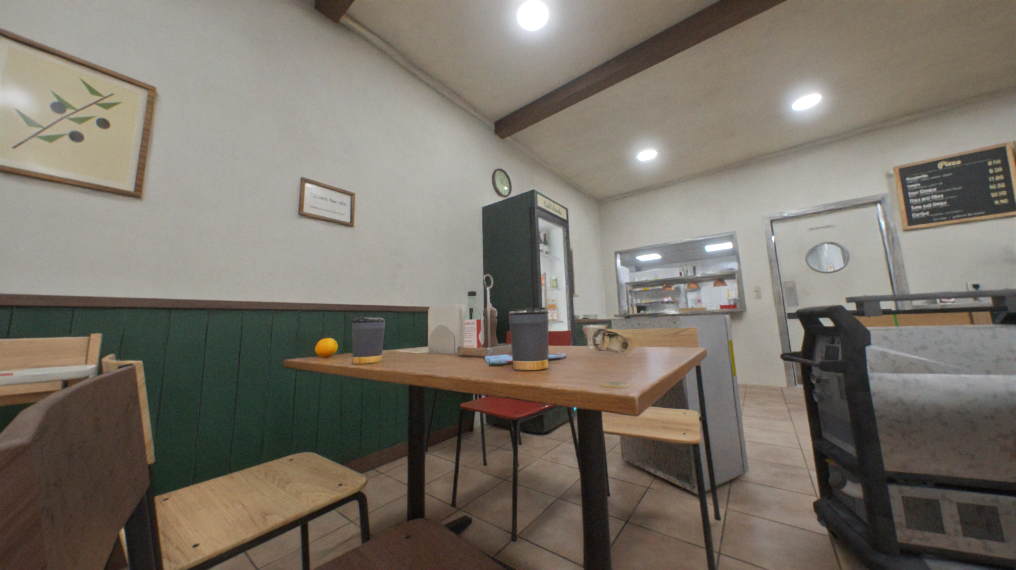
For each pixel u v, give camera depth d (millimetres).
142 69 1352
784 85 2856
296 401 1653
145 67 1359
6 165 1073
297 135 1805
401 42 2298
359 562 530
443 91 2721
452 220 2691
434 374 626
